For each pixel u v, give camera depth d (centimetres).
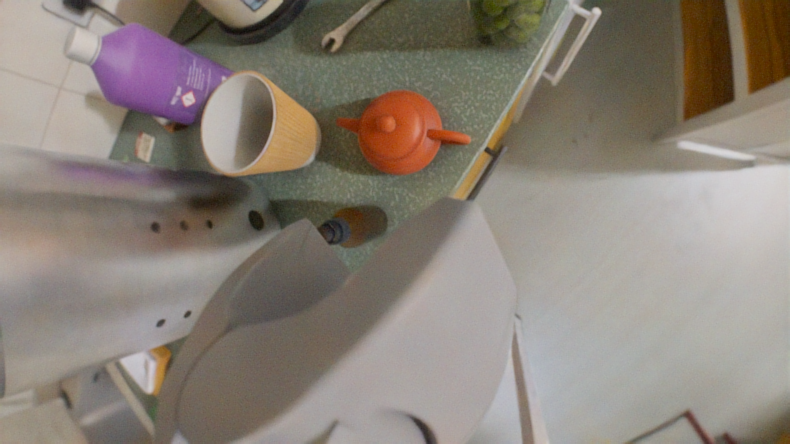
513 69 34.1
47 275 10.3
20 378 7.2
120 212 17.5
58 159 15.2
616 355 94.0
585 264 104.9
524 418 47.2
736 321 82.7
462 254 9.3
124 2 38.0
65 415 41.2
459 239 9.4
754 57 53.7
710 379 79.6
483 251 10.6
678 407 80.4
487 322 9.8
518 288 108.6
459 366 8.3
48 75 30.9
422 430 8.4
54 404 41.0
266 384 6.0
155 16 44.4
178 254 21.1
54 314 10.0
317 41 40.3
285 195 37.1
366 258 33.5
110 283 14.5
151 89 25.4
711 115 69.3
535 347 102.2
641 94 111.7
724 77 82.1
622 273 100.8
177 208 23.2
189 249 22.4
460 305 8.7
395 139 28.7
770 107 46.4
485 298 10.0
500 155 44.0
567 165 113.6
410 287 7.6
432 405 7.5
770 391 67.4
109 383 51.7
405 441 7.3
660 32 114.0
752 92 52.7
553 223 110.7
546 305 104.9
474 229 10.3
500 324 10.6
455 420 8.2
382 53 37.9
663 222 100.7
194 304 22.0
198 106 31.7
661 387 85.3
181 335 22.0
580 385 94.4
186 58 29.4
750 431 64.6
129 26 23.0
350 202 35.1
